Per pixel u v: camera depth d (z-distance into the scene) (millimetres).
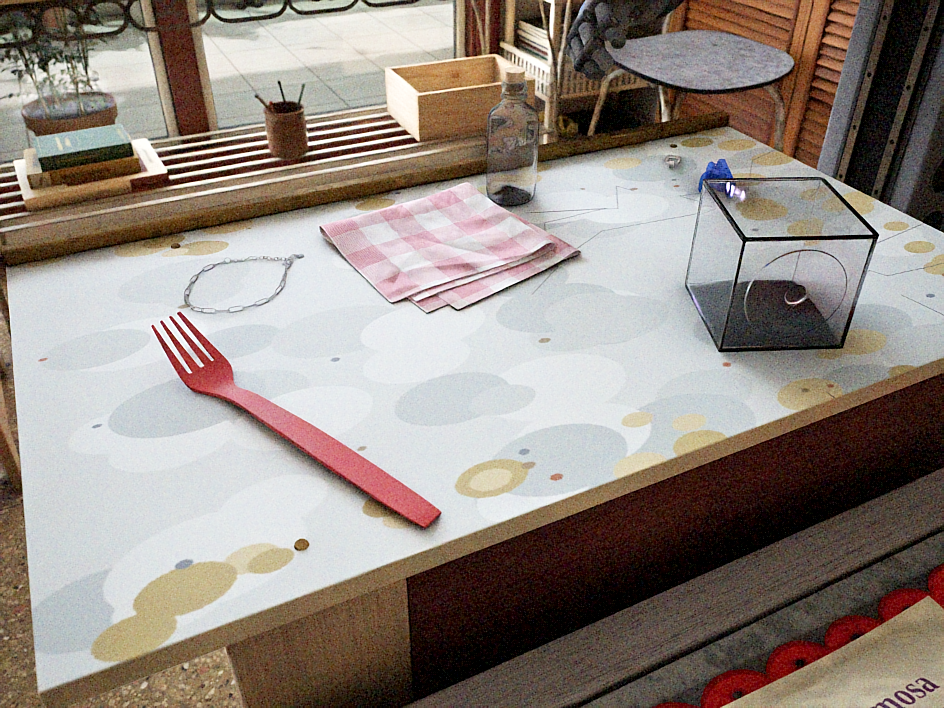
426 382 467
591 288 552
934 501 520
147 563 361
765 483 507
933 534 505
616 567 480
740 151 747
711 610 452
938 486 530
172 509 387
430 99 1884
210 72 3139
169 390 459
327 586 352
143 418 440
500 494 397
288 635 382
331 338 502
